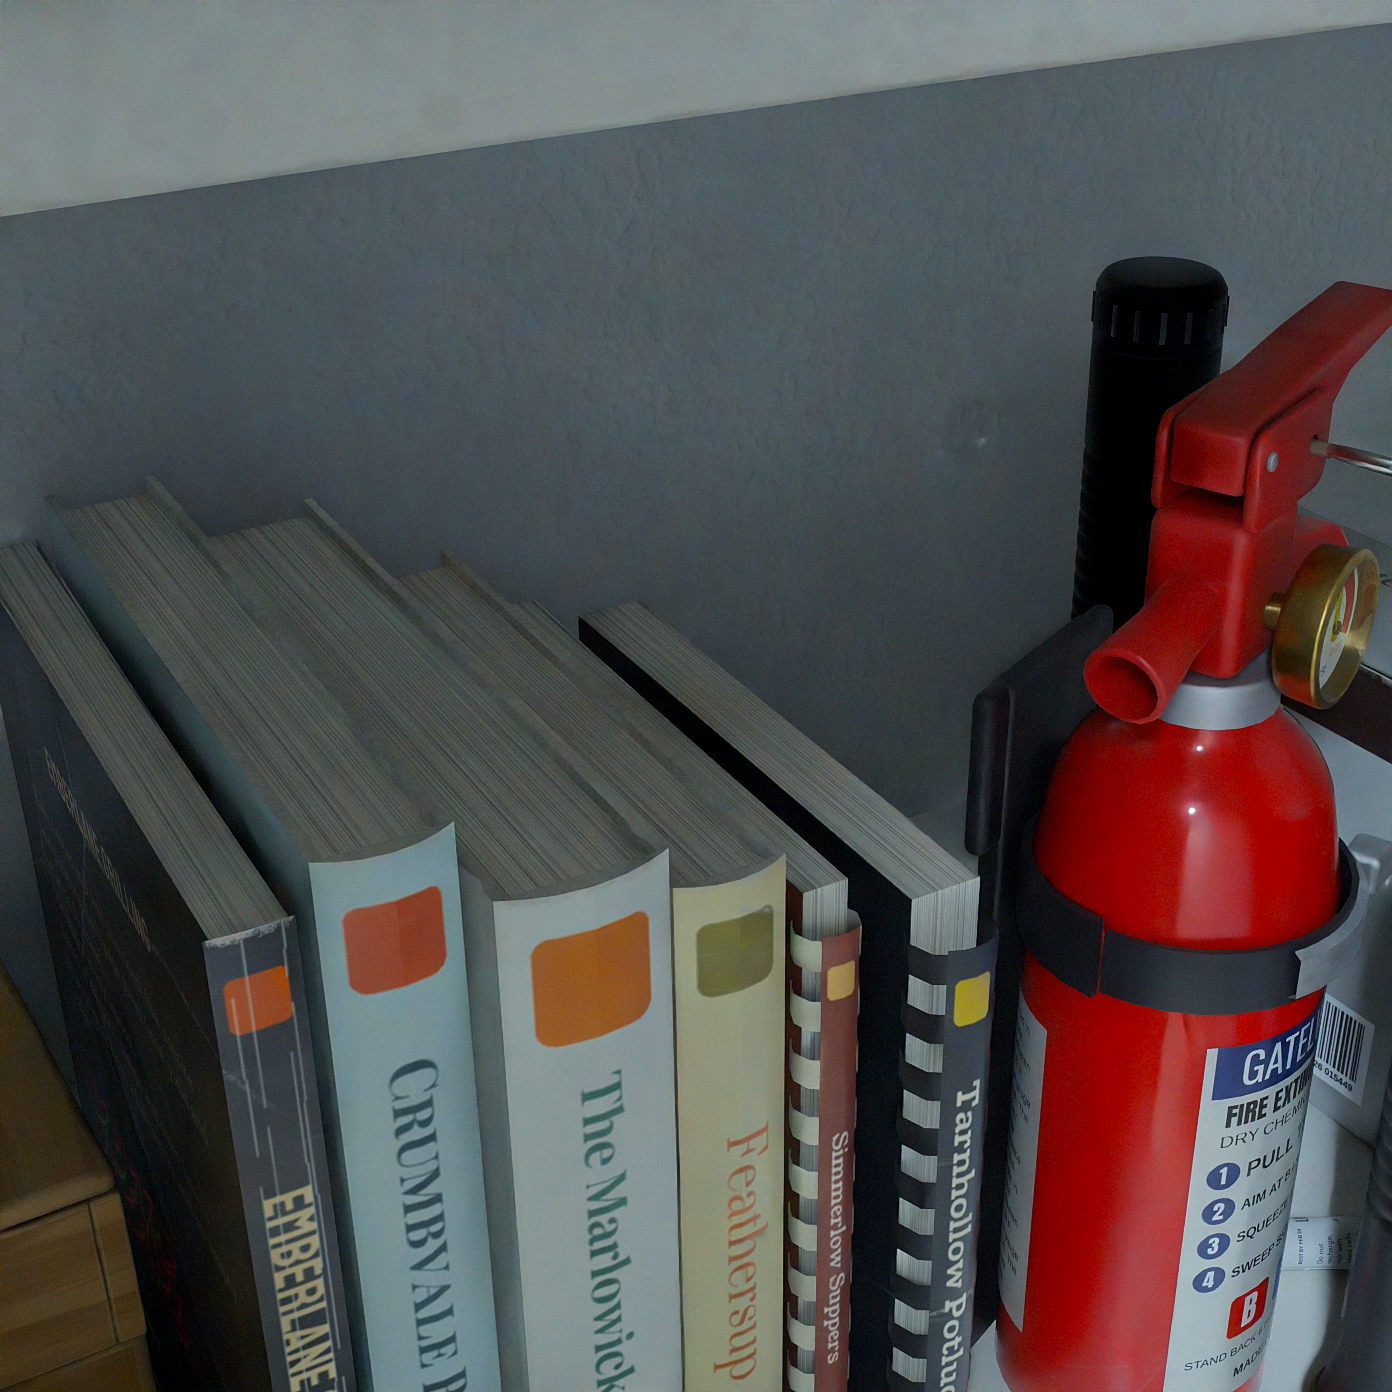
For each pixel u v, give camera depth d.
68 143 0.169
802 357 0.692
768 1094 0.415
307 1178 0.375
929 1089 0.420
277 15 0.174
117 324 0.575
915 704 0.781
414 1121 0.376
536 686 0.460
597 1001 0.374
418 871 0.354
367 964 0.357
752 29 0.196
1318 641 0.424
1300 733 0.459
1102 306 0.533
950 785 0.808
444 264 0.616
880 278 0.694
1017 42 0.211
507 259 0.625
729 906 0.388
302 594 0.475
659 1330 0.422
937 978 0.407
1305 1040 0.475
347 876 0.348
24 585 0.467
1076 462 0.771
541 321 0.639
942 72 0.210
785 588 0.728
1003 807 0.479
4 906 0.631
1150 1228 0.488
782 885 0.396
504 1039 0.373
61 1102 0.468
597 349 0.653
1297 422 0.428
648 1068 0.390
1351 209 0.787
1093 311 0.540
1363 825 0.600
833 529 0.728
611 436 0.668
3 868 0.625
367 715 0.424
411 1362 0.401
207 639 0.427
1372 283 0.809
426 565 0.654
